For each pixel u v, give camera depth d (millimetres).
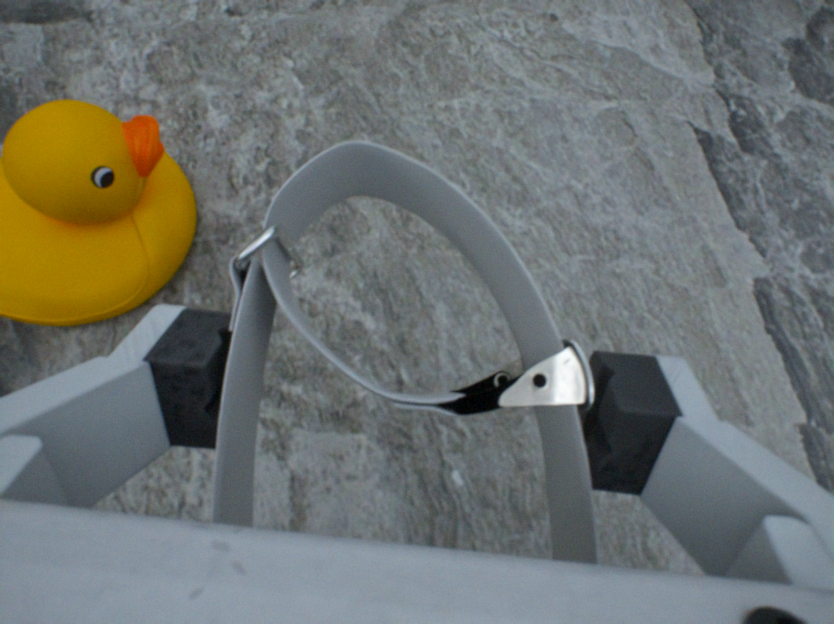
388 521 174
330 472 178
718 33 230
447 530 174
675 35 229
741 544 72
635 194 208
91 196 152
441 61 222
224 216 201
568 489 92
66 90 213
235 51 221
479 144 212
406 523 174
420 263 198
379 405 184
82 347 186
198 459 178
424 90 218
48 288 168
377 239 200
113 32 221
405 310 193
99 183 151
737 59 227
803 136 218
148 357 80
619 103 219
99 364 78
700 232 205
